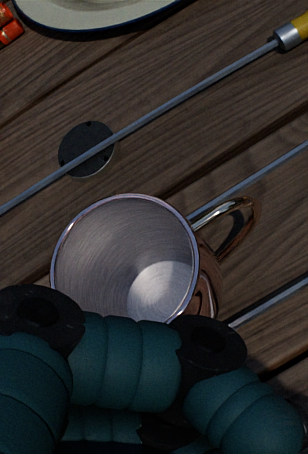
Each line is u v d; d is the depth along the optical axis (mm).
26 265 493
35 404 71
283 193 437
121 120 508
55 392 75
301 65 466
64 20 549
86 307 410
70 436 88
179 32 519
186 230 348
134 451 90
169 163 477
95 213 376
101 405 87
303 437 83
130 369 84
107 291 434
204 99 486
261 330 409
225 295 426
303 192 431
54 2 569
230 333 94
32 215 507
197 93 491
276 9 493
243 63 468
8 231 511
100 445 89
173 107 494
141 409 88
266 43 484
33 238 499
